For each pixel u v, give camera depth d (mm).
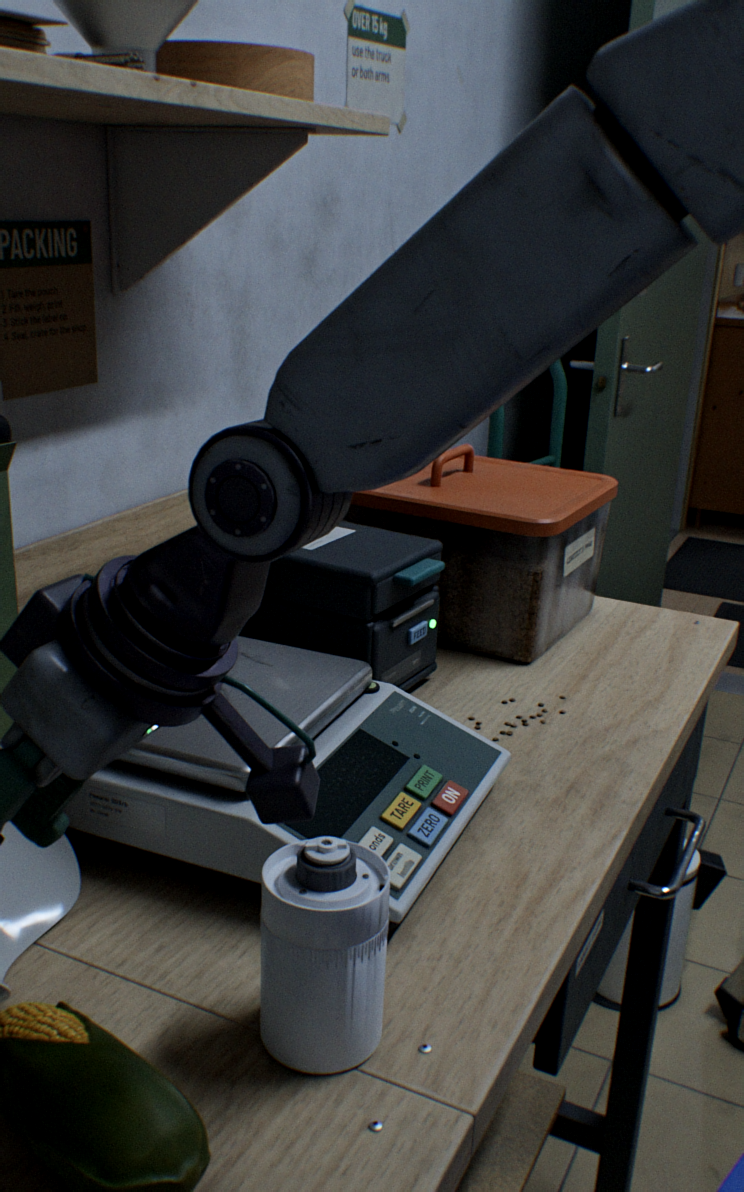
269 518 387
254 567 427
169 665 421
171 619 415
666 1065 1851
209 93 906
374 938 562
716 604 4011
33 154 1115
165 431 1394
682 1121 1738
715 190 316
